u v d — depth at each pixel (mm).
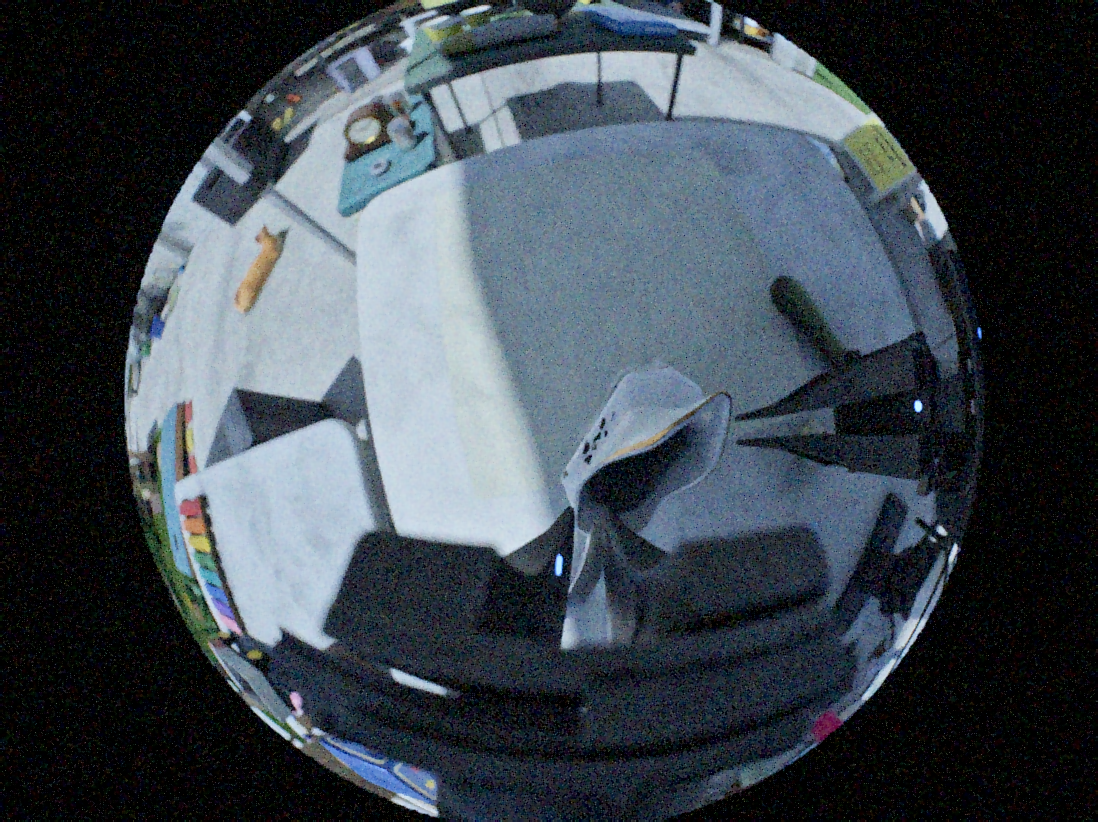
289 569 332
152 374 1488
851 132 811
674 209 326
